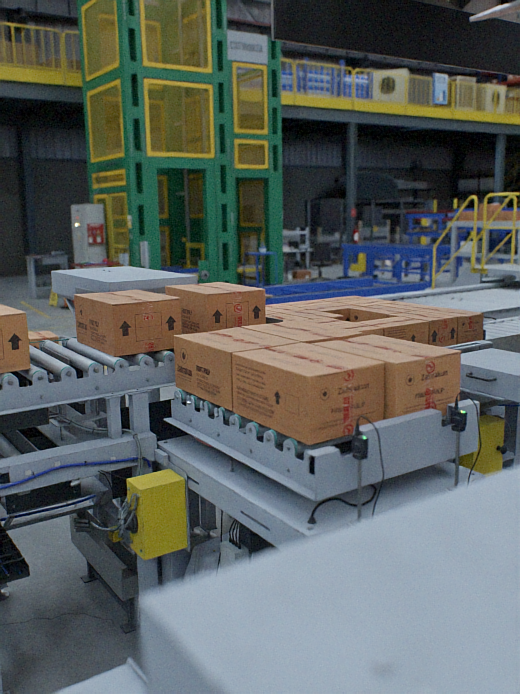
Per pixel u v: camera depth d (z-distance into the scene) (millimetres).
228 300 2839
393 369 2019
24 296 14697
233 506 2154
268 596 623
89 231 13685
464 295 8803
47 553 3498
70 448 2418
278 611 600
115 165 13256
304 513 1968
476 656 535
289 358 2112
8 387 2305
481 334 3356
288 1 2250
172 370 2644
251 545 2314
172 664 578
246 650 547
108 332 2582
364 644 552
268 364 2034
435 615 589
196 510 3638
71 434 2569
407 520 770
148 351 2634
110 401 2479
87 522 2447
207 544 3561
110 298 2698
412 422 2007
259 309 2930
